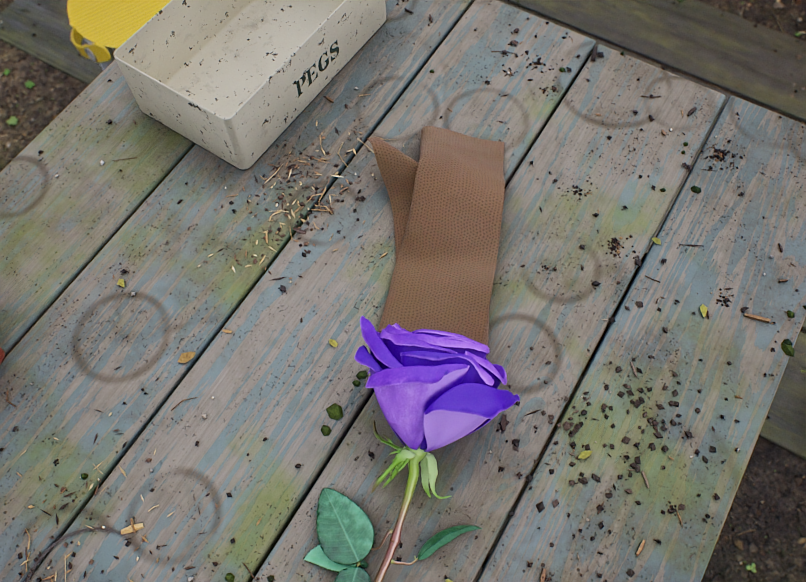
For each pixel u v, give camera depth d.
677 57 1.615
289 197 0.531
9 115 1.571
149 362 0.475
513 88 0.573
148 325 0.487
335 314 0.489
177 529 0.428
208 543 0.424
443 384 0.376
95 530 0.428
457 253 0.501
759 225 0.515
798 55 1.607
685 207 0.522
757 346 0.474
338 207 0.526
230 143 0.512
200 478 0.441
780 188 0.528
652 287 0.494
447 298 0.483
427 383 0.366
